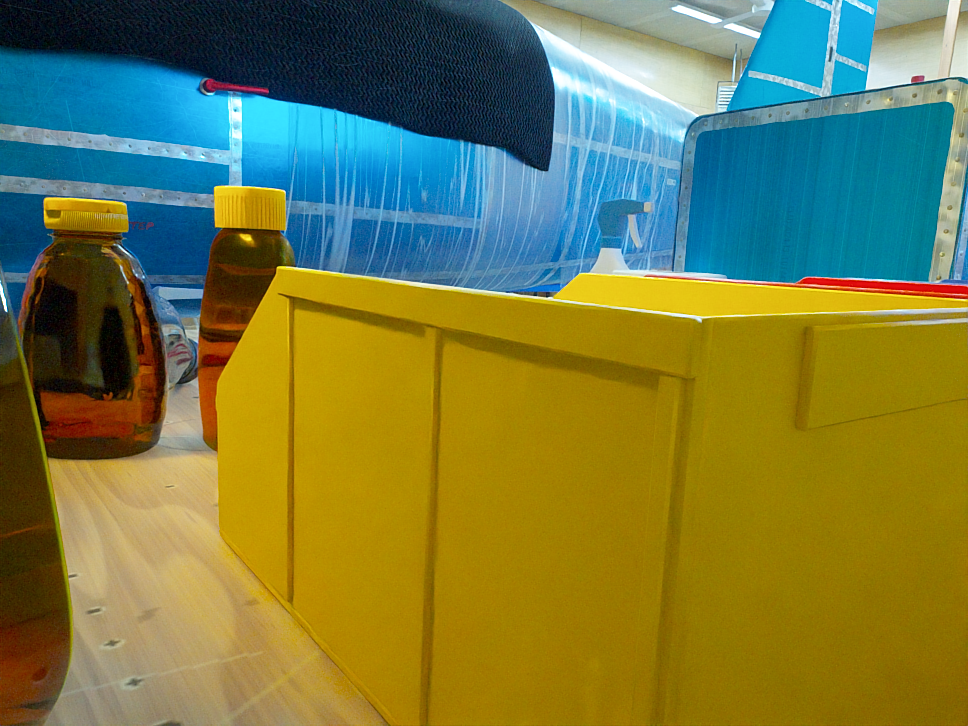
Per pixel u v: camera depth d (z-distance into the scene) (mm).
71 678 214
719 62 10686
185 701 205
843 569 146
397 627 190
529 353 139
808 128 1017
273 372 252
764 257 1082
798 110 1027
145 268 1457
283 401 246
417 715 181
